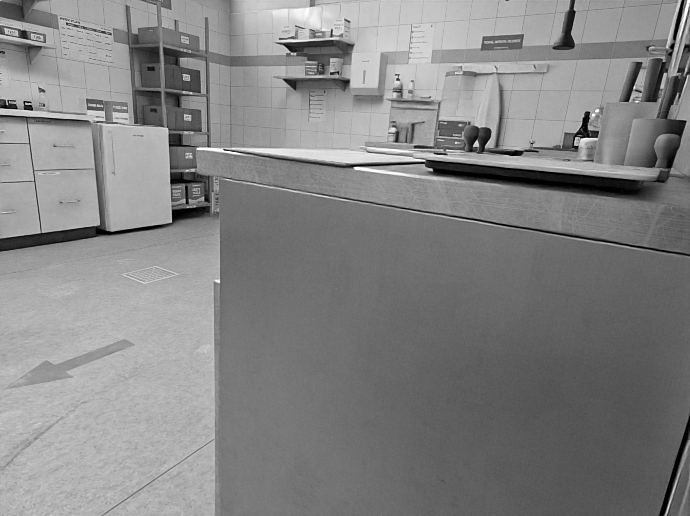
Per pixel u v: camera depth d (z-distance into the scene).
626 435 0.425
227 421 0.765
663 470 0.414
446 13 3.506
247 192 0.635
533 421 0.471
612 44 2.976
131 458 1.275
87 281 2.559
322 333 0.609
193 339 1.973
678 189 0.518
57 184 3.104
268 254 0.636
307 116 4.408
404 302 0.529
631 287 0.399
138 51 3.973
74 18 3.513
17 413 1.433
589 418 0.440
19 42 3.112
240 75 4.778
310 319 0.616
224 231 0.677
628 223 0.391
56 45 3.241
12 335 1.909
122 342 1.906
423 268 0.506
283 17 4.339
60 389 1.565
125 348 1.860
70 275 2.633
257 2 4.474
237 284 0.684
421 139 3.795
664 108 0.668
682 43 1.194
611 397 0.426
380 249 0.533
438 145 3.661
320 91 4.267
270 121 4.676
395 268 0.526
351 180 0.536
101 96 3.789
